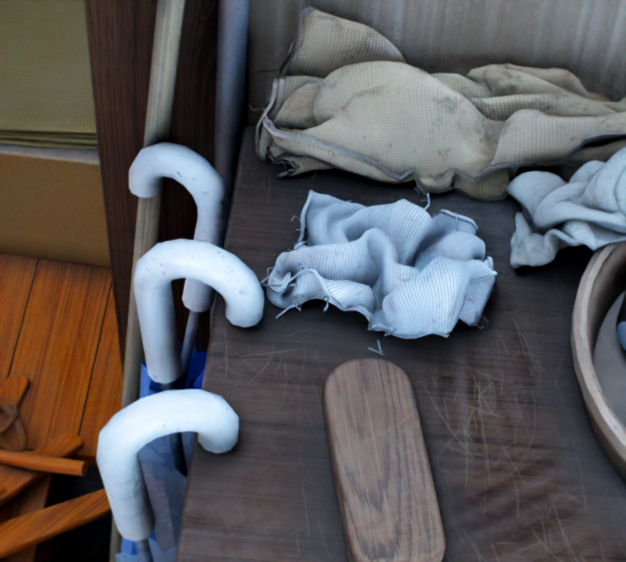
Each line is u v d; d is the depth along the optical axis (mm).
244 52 858
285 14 855
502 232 854
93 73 907
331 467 741
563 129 815
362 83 816
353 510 680
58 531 1398
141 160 877
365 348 792
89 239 1635
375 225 830
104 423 1529
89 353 1589
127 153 963
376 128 830
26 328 1608
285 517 720
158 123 877
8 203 1603
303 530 715
